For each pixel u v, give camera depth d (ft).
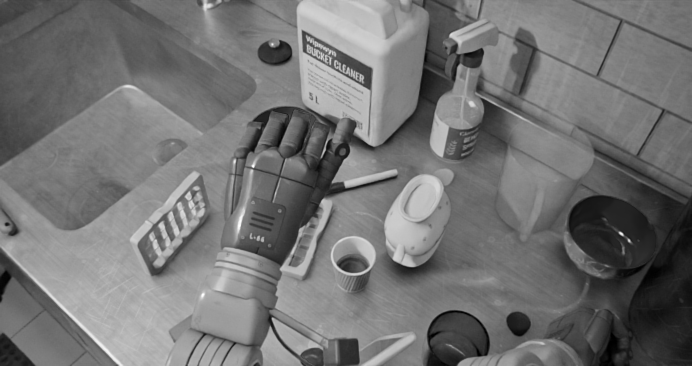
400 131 3.511
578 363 1.867
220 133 3.494
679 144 2.815
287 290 2.888
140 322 2.785
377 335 2.754
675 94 2.675
